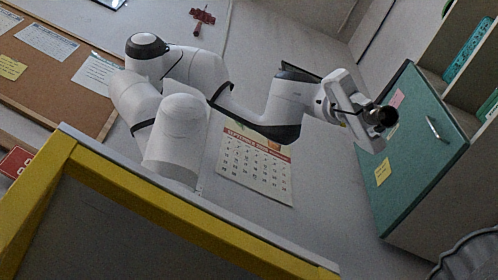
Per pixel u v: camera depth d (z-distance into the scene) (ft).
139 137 2.955
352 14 8.184
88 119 3.948
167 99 2.661
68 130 1.566
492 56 3.241
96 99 4.260
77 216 1.683
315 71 6.652
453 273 1.476
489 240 1.427
